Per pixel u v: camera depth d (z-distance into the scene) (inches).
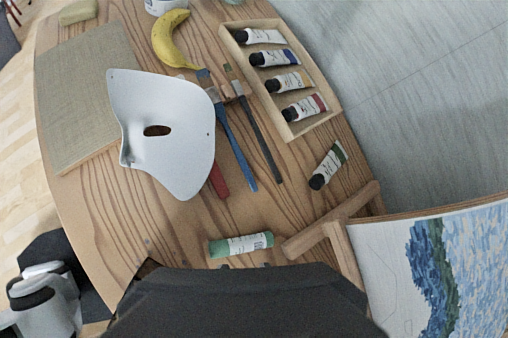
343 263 9.04
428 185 12.34
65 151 7.36
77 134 7.77
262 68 13.71
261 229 11.29
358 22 11.55
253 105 12.92
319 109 14.24
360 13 11.00
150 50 10.90
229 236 10.50
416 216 6.61
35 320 5.66
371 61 12.45
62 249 20.56
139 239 8.67
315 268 3.22
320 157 14.17
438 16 6.75
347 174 14.94
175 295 2.39
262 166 12.20
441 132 10.09
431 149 11.22
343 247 8.82
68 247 21.13
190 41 12.16
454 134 9.27
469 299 4.40
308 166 13.56
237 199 11.14
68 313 10.59
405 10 8.30
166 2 10.39
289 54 14.76
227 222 10.64
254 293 2.57
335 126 15.56
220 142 11.49
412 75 10.31
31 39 25.67
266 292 2.58
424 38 8.33
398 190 15.14
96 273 7.30
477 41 5.42
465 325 4.23
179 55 10.65
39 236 19.03
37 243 18.54
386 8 9.26
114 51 9.26
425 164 12.06
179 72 11.39
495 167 7.02
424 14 7.43
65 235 21.36
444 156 10.45
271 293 2.54
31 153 24.90
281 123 12.41
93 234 7.74
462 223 4.95
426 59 8.94
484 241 4.14
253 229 11.11
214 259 9.90
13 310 4.53
